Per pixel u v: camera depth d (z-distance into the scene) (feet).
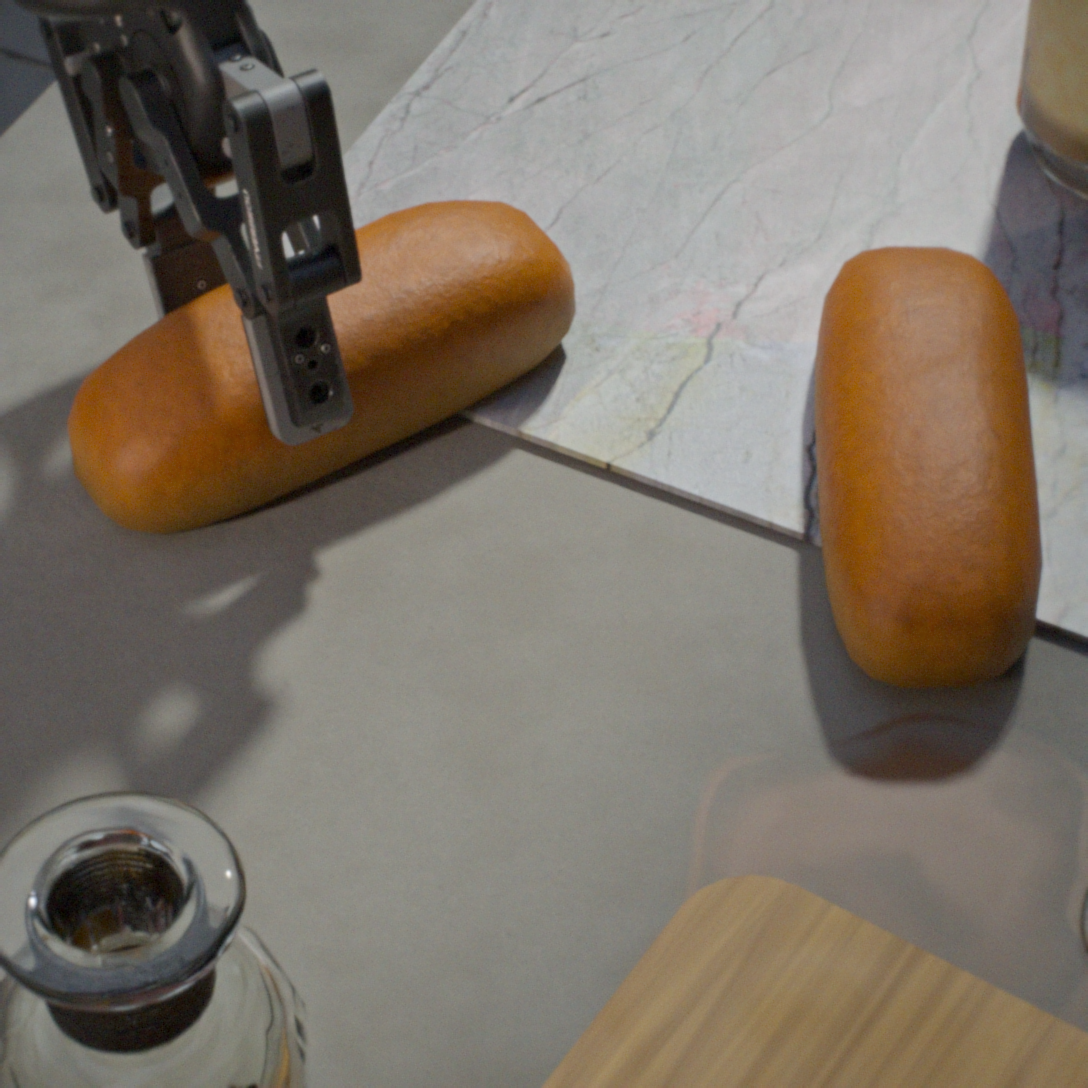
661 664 2.651
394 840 2.530
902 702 2.619
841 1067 2.316
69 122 3.146
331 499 2.787
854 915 2.408
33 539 2.760
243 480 2.723
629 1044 2.332
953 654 2.554
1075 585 2.687
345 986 2.434
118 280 2.986
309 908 2.485
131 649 2.672
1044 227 2.998
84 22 2.718
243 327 2.657
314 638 2.677
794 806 2.543
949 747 2.585
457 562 2.734
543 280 2.808
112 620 2.695
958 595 2.546
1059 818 2.534
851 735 2.596
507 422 2.832
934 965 2.376
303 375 2.650
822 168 3.061
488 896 2.490
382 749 2.594
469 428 2.845
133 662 2.662
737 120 3.112
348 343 2.730
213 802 2.559
